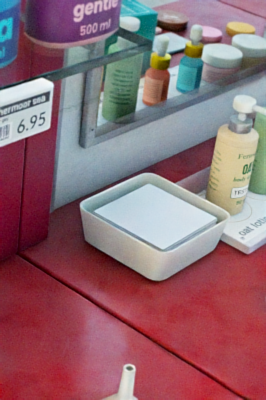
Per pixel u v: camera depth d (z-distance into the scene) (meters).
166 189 1.048
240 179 1.032
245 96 1.008
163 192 1.035
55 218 1.030
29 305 0.889
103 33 0.665
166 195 1.030
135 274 0.957
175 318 0.901
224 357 0.859
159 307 0.913
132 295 0.924
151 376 0.824
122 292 0.927
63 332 0.861
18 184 0.912
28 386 0.792
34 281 0.923
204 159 1.200
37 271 0.939
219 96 1.224
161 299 0.925
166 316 0.902
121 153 1.101
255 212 1.075
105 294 0.920
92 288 0.926
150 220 0.980
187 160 1.192
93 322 0.879
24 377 0.801
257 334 0.896
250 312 0.925
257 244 1.023
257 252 1.023
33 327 0.861
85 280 0.936
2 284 0.912
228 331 0.894
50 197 0.963
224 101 1.240
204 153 1.215
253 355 0.867
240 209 1.061
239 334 0.892
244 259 1.008
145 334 0.877
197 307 0.921
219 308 0.924
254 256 1.015
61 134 0.994
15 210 0.927
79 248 0.985
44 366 0.817
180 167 1.173
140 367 0.832
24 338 0.846
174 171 1.161
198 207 1.025
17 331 0.853
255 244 1.019
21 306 0.886
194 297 0.935
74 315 0.885
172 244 0.946
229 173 1.027
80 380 0.807
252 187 1.109
